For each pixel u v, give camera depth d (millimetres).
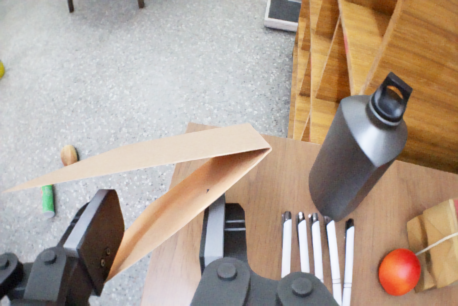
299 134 1143
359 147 245
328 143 304
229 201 372
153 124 1521
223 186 93
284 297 64
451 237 248
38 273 66
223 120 1536
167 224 110
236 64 1731
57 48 1862
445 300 298
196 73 1693
